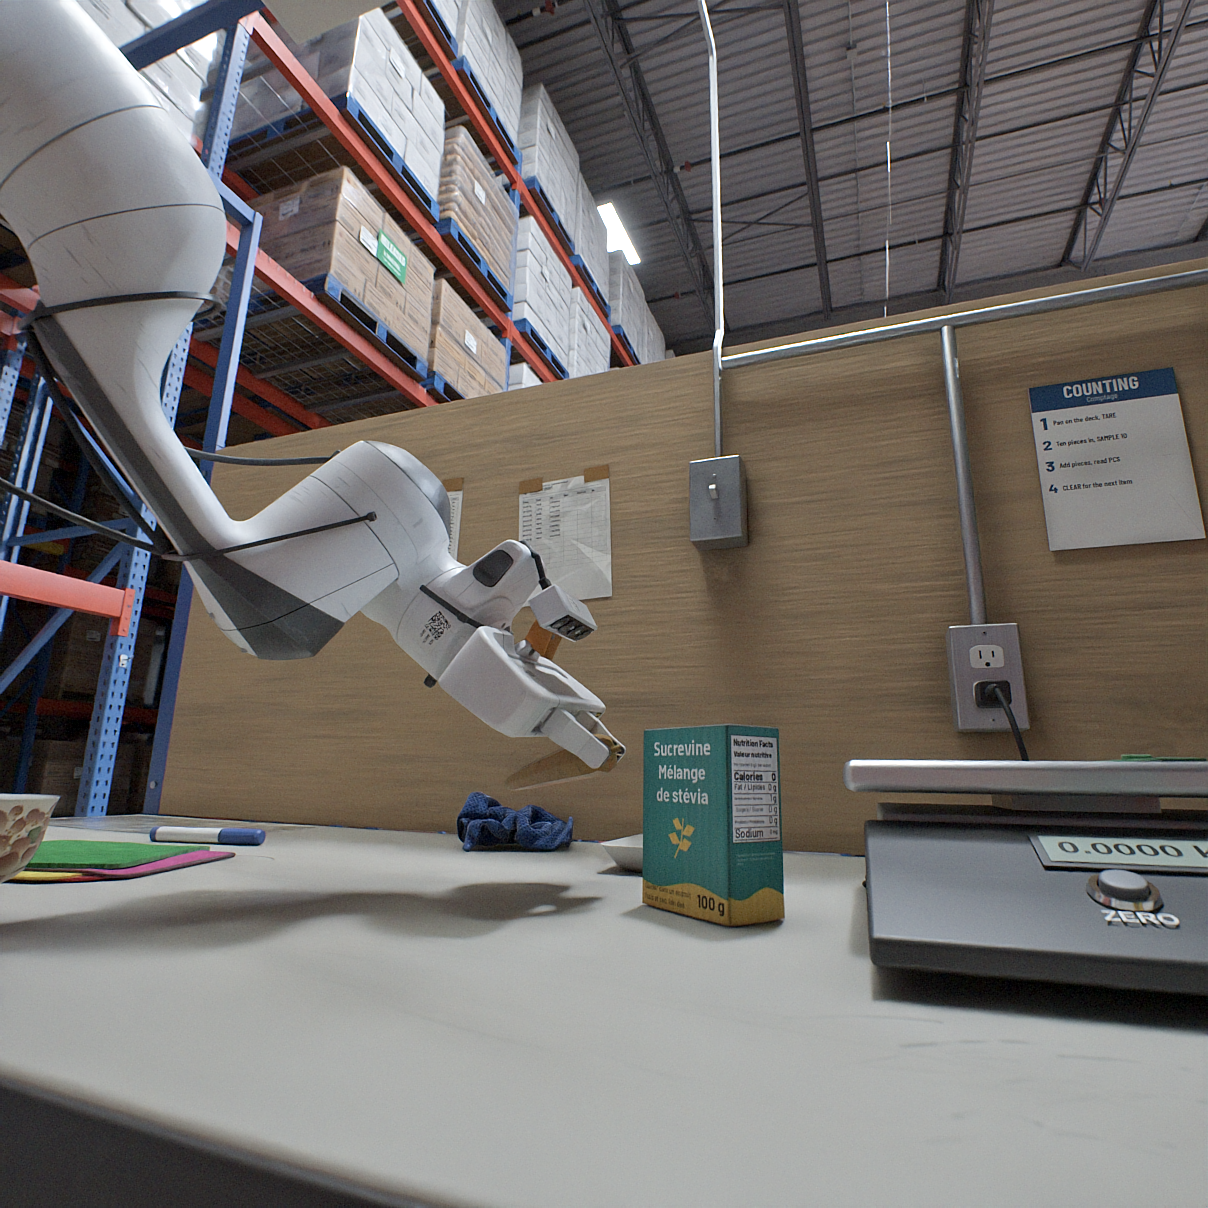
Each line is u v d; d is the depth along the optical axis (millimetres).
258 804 1139
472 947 357
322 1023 245
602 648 981
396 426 1215
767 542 930
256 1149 165
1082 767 365
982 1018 262
